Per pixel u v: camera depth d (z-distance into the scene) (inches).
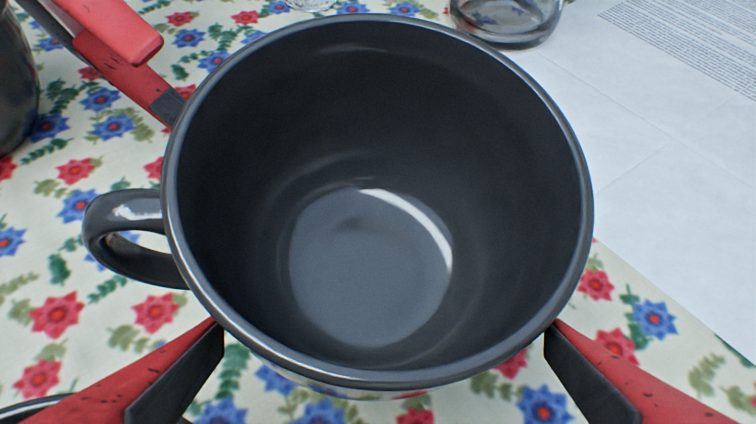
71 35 10.72
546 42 16.60
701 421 3.57
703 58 16.23
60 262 11.17
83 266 11.12
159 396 4.21
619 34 16.96
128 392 3.98
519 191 7.48
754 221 12.22
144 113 14.16
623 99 14.91
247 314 7.26
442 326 8.07
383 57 7.31
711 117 14.50
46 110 14.17
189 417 9.23
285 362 4.78
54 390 9.47
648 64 15.98
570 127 6.37
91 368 9.74
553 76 15.51
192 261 5.10
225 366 9.82
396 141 8.66
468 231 8.60
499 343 5.07
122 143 13.44
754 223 12.19
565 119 6.42
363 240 8.72
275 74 6.88
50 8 9.83
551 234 6.48
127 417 3.74
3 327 10.21
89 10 6.25
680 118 14.45
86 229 5.95
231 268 7.41
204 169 6.38
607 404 4.23
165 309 10.53
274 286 8.09
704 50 16.50
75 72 15.21
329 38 6.90
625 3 18.17
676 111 14.63
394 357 7.79
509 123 7.17
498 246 8.05
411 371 4.86
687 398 3.92
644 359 10.06
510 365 9.94
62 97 14.51
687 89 15.25
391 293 8.36
